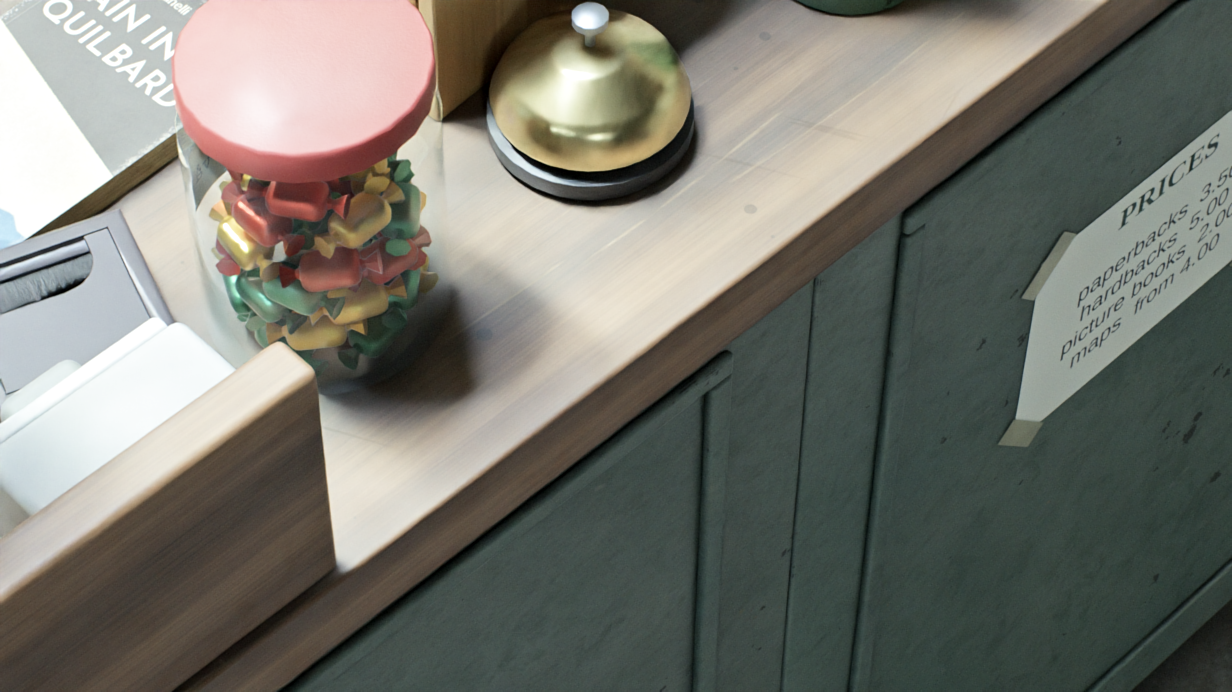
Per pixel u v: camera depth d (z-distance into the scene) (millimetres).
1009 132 1475
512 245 1306
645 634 1512
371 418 1251
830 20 1386
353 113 1159
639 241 1307
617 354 1271
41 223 1294
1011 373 1653
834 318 1458
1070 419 1756
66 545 1067
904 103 1356
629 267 1299
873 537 1636
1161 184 1650
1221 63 1615
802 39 1379
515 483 1259
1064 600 1933
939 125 1349
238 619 1173
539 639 1432
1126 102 1556
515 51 1320
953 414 1629
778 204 1320
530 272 1297
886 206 1355
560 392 1259
